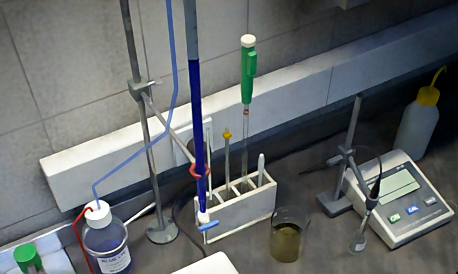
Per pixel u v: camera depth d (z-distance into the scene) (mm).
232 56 990
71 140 955
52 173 925
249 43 800
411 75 1293
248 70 834
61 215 1079
